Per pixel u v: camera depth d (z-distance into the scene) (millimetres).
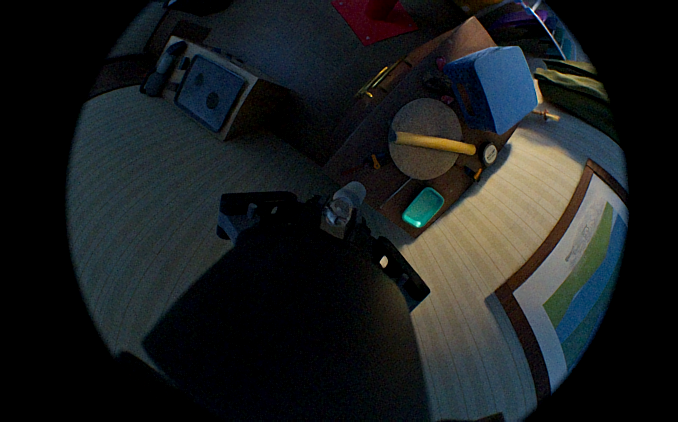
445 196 510
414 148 417
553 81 148
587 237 95
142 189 216
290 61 863
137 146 233
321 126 1114
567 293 100
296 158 1012
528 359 90
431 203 514
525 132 355
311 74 928
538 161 292
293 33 753
